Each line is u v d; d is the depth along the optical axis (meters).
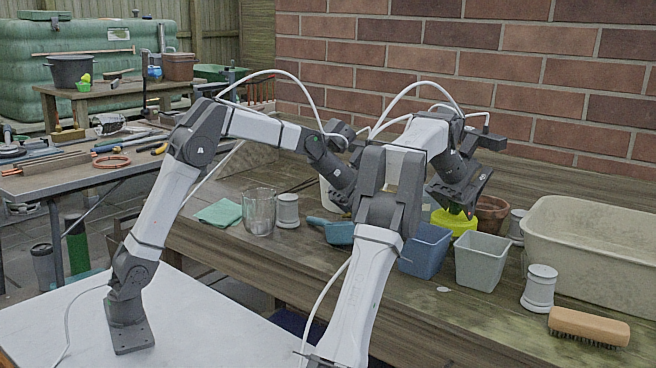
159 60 4.032
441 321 0.917
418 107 1.511
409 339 0.990
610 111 1.209
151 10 6.725
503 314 0.935
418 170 0.733
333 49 1.643
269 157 1.776
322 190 1.389
